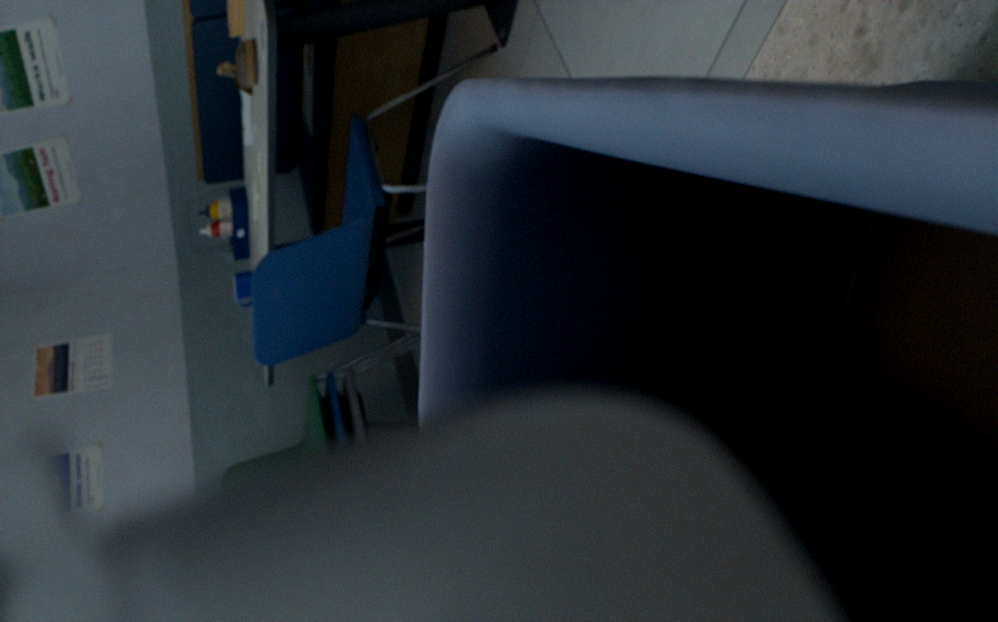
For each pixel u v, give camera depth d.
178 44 2.748
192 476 3.045
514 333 0.252
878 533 0.191
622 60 1.456
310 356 3.217
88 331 3.480
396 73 2.442
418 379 3.066
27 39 2.693
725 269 0.233
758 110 0.105
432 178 0.241
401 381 3.075
